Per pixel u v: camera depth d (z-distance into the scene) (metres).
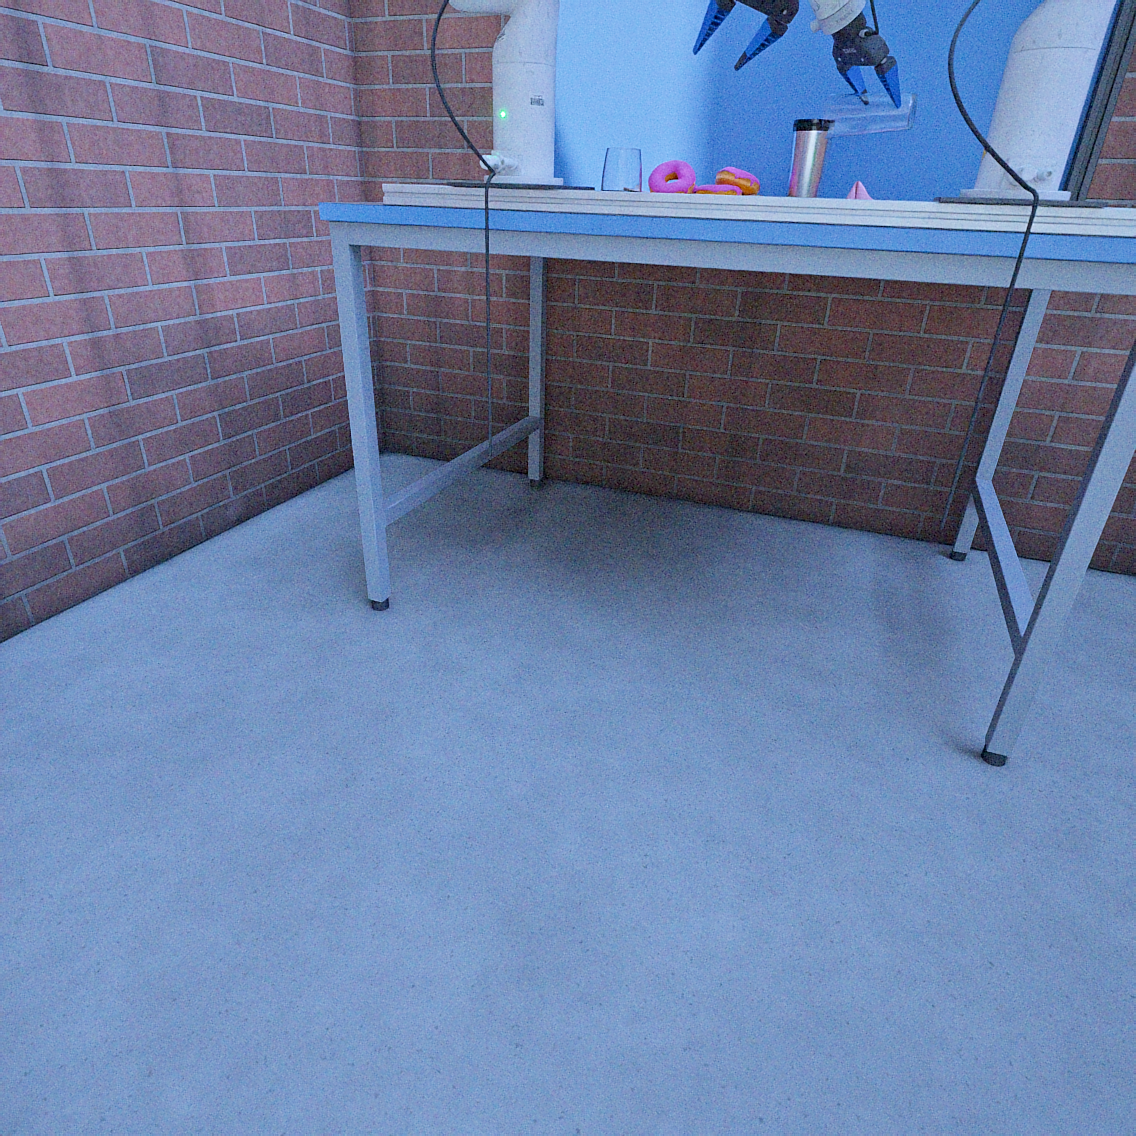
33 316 1.374
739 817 1.092
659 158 1.811
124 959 0.865
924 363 1.823
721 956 0.892
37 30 1.287
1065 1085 0.772
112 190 1.467
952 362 1.800
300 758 1.176
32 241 1.347
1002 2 1.466
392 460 2.463
